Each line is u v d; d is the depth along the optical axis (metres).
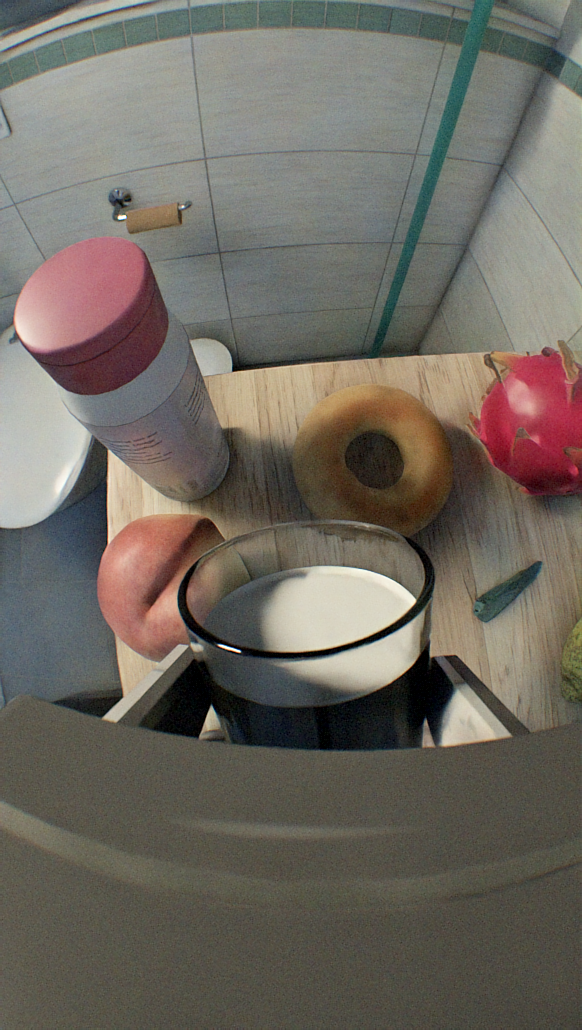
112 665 0.955
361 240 0.881
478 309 0.932
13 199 0.556
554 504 0.276
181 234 0.775
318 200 0.756
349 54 0.457
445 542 0.261
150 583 0.170
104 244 0.117
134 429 0.147
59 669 0.926
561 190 0.547
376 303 1.113
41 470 0.688
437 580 0.252
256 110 0.541
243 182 0.684
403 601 0.108
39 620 0.970
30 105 0.398
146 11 0.322
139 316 0.113
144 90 0.455
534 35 0.392
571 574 0.257
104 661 0.956
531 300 0.718
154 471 0.193
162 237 0.770
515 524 0.268
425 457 0.247
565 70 0.411
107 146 0.533
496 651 0.236
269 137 0.598
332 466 0.240
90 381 0.118
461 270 0.977
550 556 0.261
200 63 0.435
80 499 0.810
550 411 0.210
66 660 0.940
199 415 0.182
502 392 0.234
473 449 0.286
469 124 0.595
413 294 1.093
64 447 0.710
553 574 0.257
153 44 0.381
